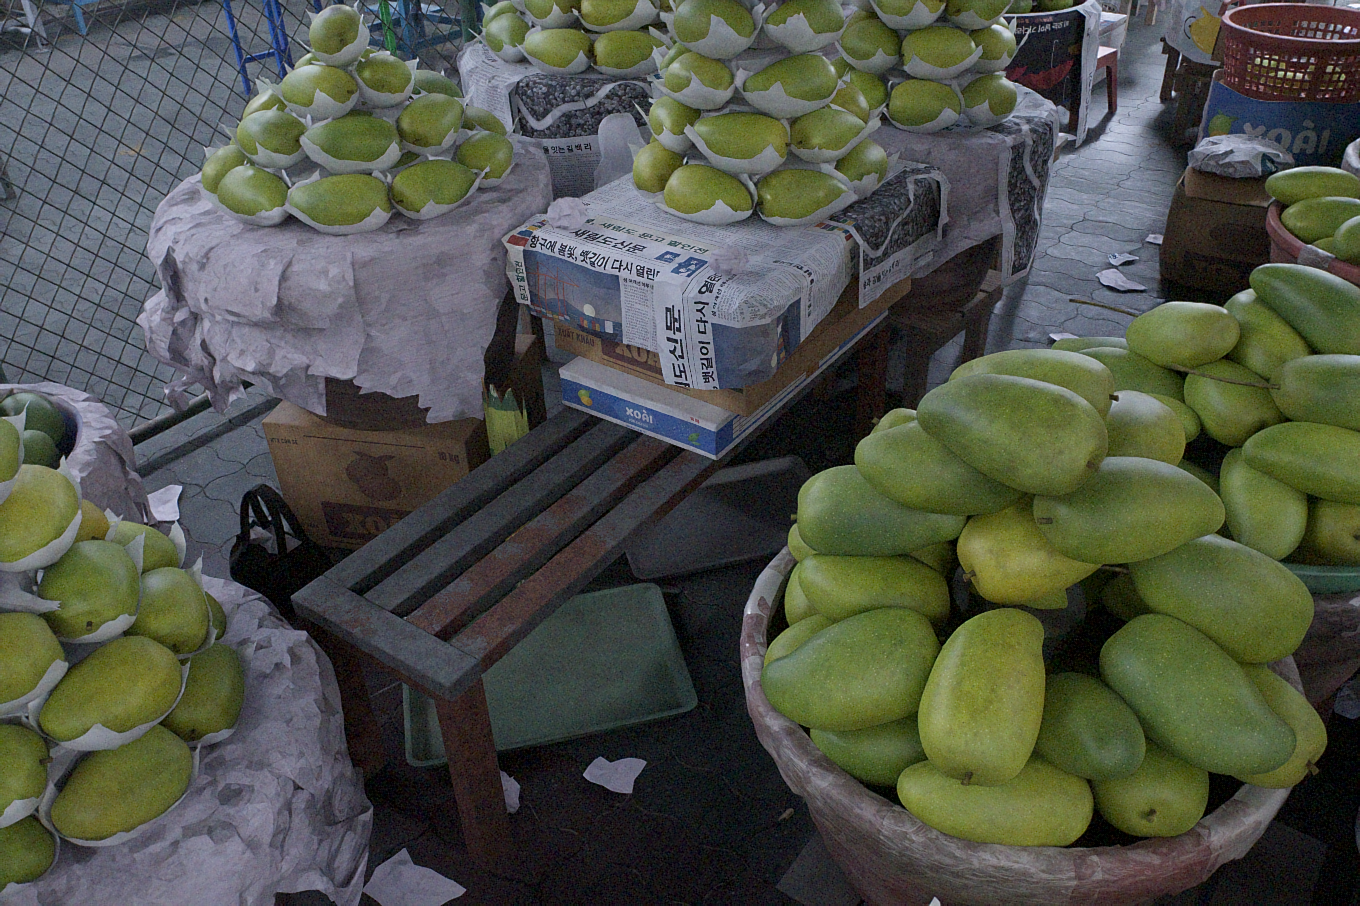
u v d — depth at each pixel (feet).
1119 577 3.603
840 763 3.352
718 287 5.686
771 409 6.621
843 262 6.231
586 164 7.919
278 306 6.097
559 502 5.985
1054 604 3.557
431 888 5.541
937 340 8.326
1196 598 3.180
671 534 7.829
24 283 11.706
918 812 3.142
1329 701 5.124
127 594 4.091
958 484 3.249
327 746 4.636
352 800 5.001
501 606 5.312
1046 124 7.663
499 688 6.657
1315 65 10.297
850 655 3.219
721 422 6.158
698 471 6.180
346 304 6.019
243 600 5.174
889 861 3.236
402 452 7.223
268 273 5.993
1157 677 3.081
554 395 9.459
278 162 6.315
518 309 7.486
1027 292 10.755
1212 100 11.142
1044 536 3.181
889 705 3.200
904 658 3.201
